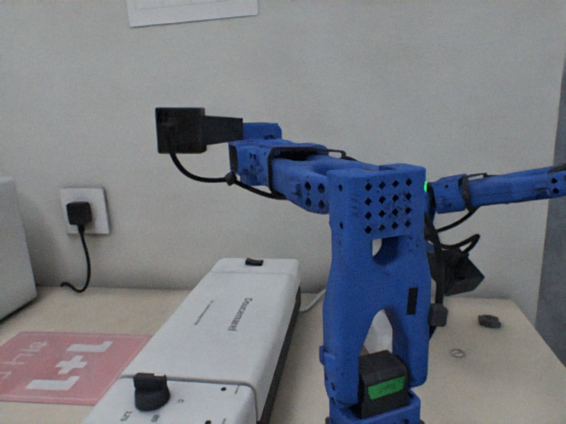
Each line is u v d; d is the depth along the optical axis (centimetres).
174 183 74.5
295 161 32.2
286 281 58.8
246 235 74.8
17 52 73.1
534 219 66.6
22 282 73.1
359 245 23.0
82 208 74.7
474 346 57.1
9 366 57.1
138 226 77.7
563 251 120.4
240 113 69.7
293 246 73.9
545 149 63.8
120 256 79.8
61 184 78.0
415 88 64.6
